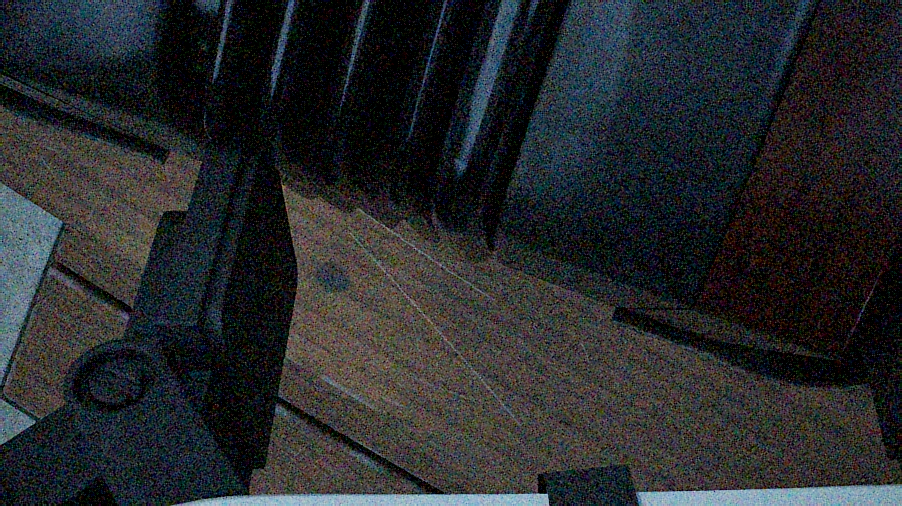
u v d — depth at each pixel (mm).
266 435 156
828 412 324
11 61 150
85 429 125
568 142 139
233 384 140
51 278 754
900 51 125
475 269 330
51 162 346
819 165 133
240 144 155
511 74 135
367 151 156
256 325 152
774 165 134
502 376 342
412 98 140
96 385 130
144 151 243
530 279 327
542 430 347
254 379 150
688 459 341
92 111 181
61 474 127
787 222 137
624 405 338
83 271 746
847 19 125
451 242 160
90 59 148
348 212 228
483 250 194
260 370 154
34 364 789
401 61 148
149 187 342
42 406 804
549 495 106
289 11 139
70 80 151
